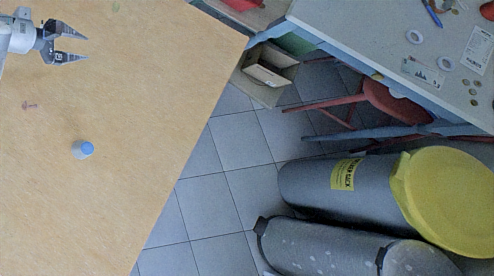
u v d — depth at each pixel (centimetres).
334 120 177.2
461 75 106.8
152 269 155.2
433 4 112.9
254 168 169.5
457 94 104.8
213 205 163.9
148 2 117.6
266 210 163.3
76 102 106.3
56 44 112.5
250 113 178.2
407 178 109.9
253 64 170.8
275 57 175.8
